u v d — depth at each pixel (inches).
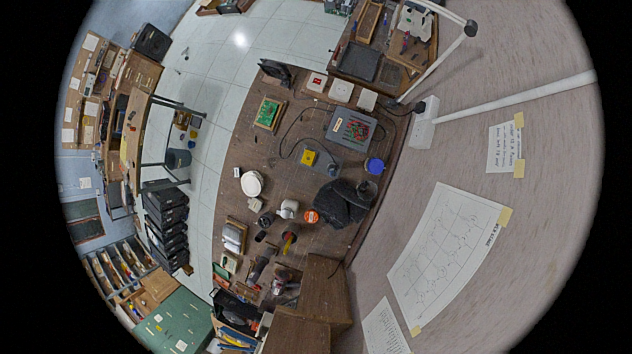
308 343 7.27
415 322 5.47
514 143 5.42
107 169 25.04
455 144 12.22
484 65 9.03
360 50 33.34
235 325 20.92
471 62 11.08
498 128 7.14
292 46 59.10
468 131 10.73
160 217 37.54
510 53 5.44
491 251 4.40
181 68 59.29
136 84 40.60
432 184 13.89
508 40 5.30
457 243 7.47
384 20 33.47
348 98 25.05
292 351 5.64
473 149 9.61
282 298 25.15
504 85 6.63
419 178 16.76
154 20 38.83
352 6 51.68
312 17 59.72
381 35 33.79
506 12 4.29
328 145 26.60
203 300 52.58
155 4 30.33
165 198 42.64
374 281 14.55
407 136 24.19
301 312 11.58
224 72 58.83
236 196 26.27
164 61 59.80
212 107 58.24
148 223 36.06
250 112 26.83
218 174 57.18
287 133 26.68
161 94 58.83
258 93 26.96
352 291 17.53
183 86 58.80
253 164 26.50
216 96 58.42
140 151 26.56
